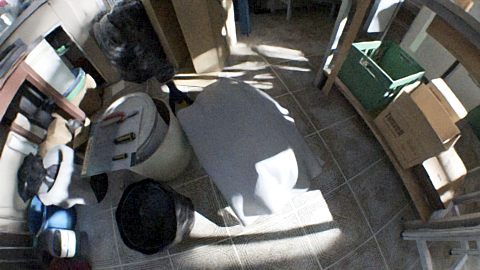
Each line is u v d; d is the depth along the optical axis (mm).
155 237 523
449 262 427
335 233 637
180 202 514
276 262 599
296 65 1160
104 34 719
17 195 498
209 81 1093
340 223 656
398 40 1511
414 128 483
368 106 711
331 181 754
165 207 585
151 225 549
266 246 635
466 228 253
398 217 625
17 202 481
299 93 1023
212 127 678
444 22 228
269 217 695
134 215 530
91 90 970
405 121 521
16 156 563
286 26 1488
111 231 649
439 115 463
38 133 829
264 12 1666
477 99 680
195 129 716
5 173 438
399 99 517
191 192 758
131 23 724
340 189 732
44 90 568
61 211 563
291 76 1101
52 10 453
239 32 1437
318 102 985
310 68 1143
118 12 623
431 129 402
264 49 1271
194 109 805
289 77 1096
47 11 433
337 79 852
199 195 751
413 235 493
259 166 609
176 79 1128
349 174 764
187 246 638
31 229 391
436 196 447
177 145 672
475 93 686
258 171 601
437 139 383
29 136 683
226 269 590
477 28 128
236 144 635
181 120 774
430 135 412
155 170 627
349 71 745
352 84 763
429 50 941
